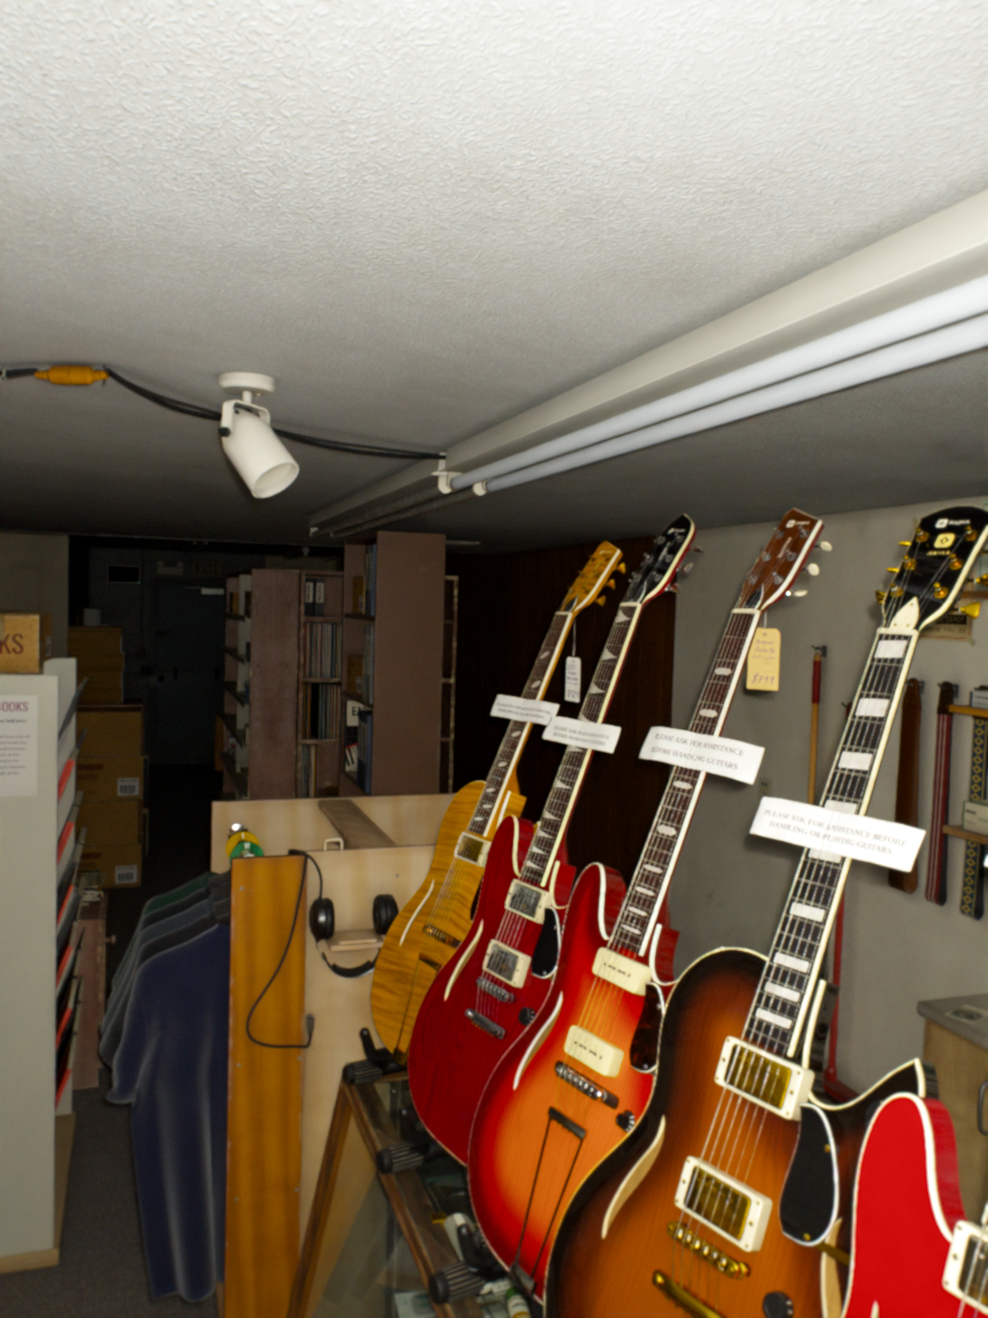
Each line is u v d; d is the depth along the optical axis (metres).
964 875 2.728
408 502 2.527
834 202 0.826
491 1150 1.348
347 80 0.656
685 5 0.564
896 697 1.048
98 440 2.214
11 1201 2.789
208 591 11.372
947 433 1.833
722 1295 0.939
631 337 1.252
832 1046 3.223
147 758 6.894
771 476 2.471
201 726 11.476
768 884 3.649
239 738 5.999
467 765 7.011
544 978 1.487
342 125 0.718
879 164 0.755
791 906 1.032
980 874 2.704
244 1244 2.096
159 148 0.763
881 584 3.111
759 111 0.680
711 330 1.173
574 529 4.295
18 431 2.123
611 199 0.833
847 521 3.264
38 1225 2.815
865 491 2.710
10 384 1.646
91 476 2.891
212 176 0.811
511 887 1.599
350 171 0.794
